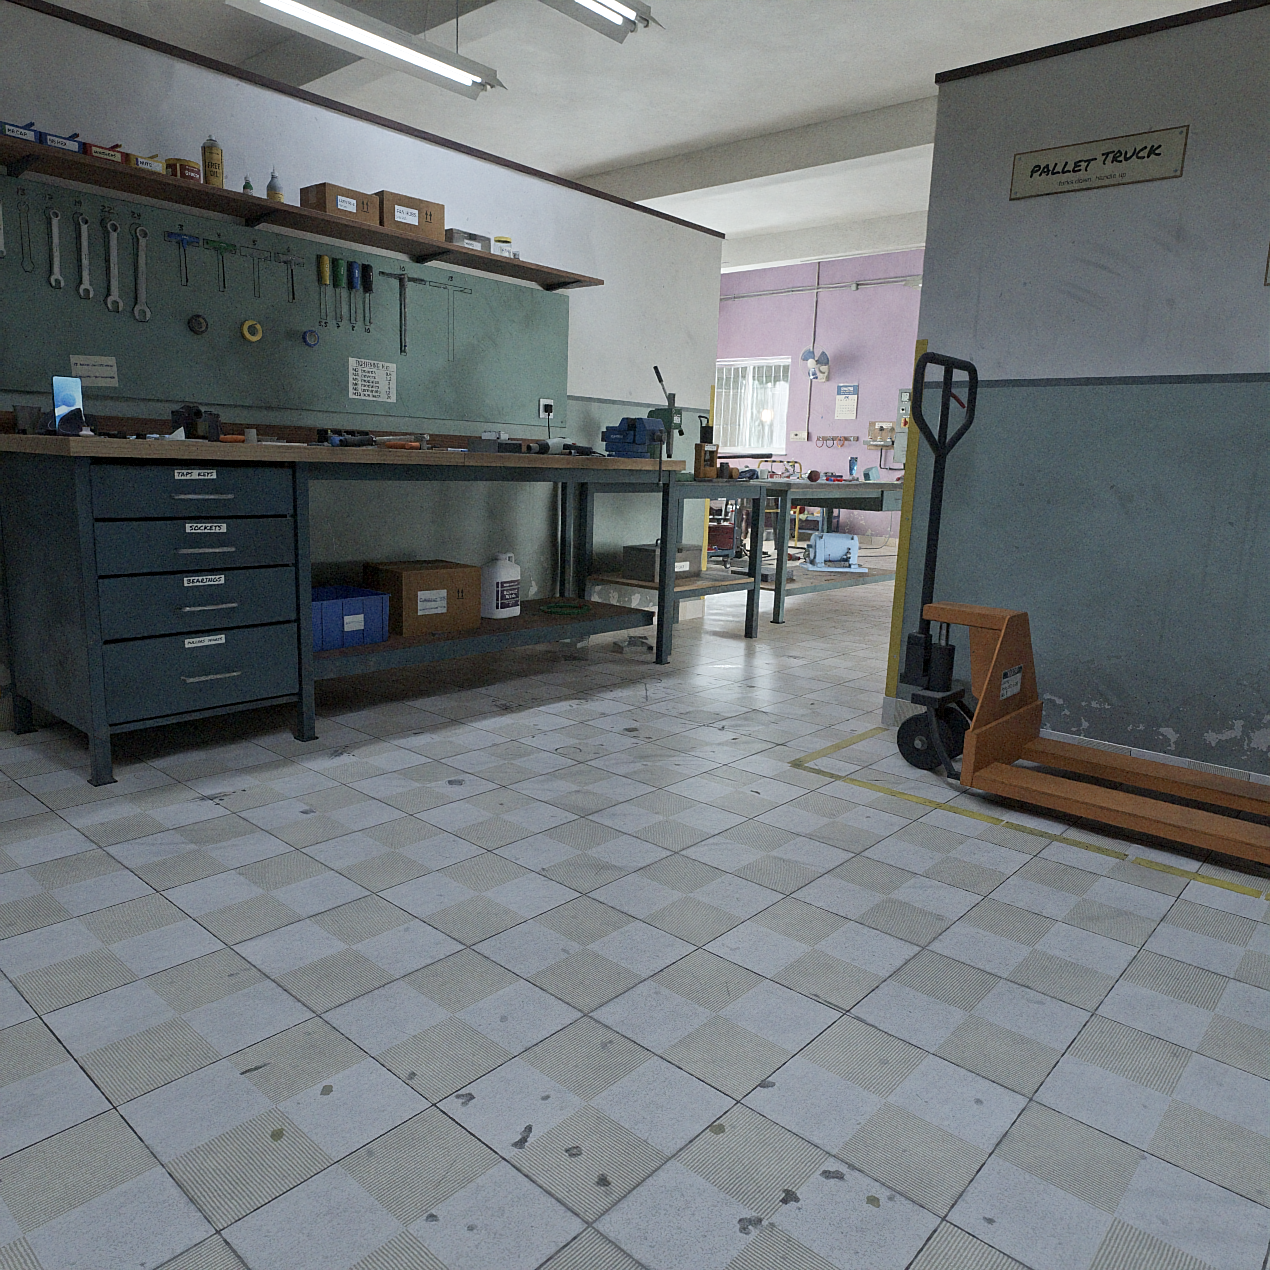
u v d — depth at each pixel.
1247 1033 1.561
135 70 2.919
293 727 3.058
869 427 10.911
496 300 4.061
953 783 2.752
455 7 4.753
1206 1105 1.377
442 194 3.805
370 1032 1.476
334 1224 1.109
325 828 2.259
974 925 1.897
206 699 2.663
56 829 2.195
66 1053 1.399
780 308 11.531
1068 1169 1.240
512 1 4.560
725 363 12.352
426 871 2.048
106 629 2.437
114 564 2.428
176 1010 1.514
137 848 2.109
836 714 3.468
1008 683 2.726
